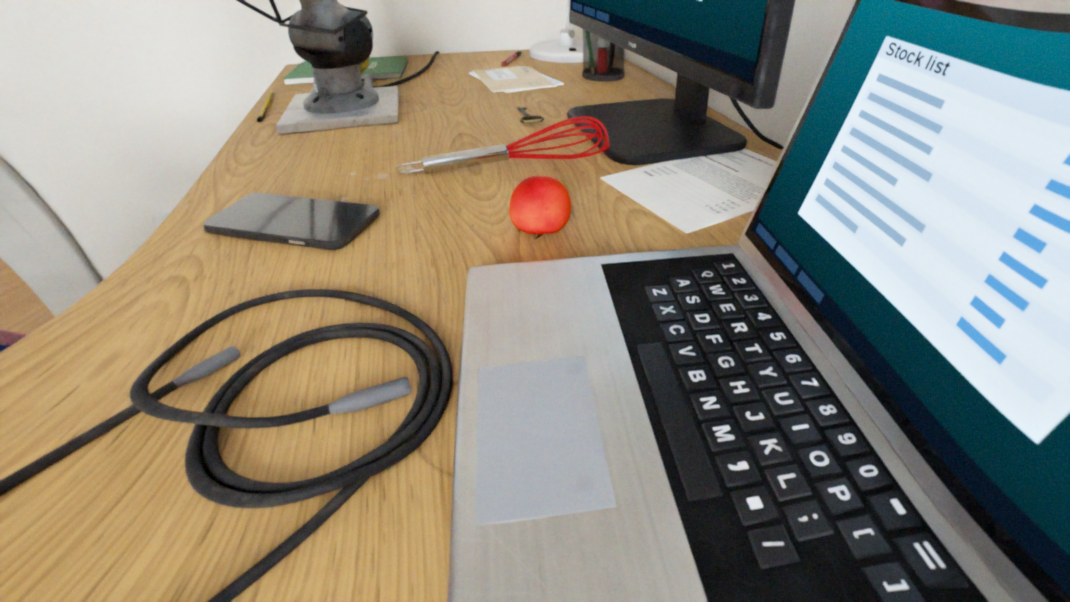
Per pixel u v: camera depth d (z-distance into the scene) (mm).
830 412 295
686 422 289
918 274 284
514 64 1129
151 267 436
